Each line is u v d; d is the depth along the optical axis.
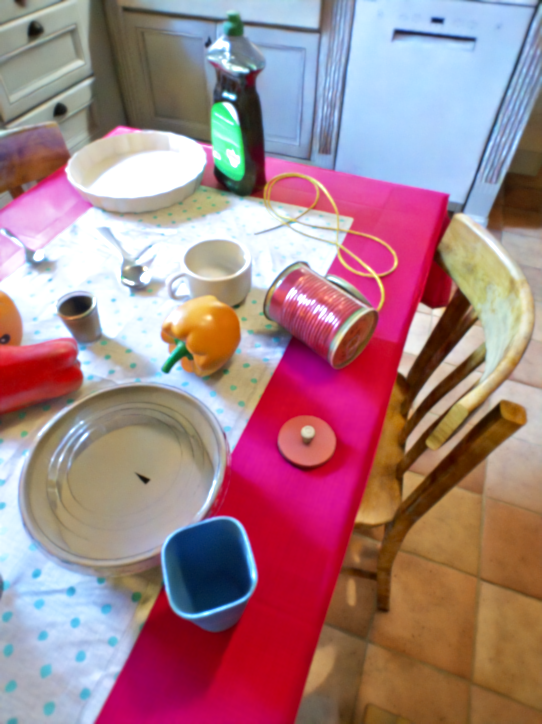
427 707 0.968
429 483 0.655
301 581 0.424
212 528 0.368
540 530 1.212
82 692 0.369
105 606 0.409
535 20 1.548
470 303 0.774
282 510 0.468
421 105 1.848
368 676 1.002
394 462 0.833
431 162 1.988
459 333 0.731
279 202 0.849
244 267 0.621
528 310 0.564
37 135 0.907
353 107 1.943
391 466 0.828
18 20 1.625
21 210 0.823
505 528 1.215
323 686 0.990
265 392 0.565
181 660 0.384
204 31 1.932
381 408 0.549
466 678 1.002
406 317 0.651
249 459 0.505
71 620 0.402
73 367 0.526
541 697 0.980
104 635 0.395
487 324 0.662
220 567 0.419
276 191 0.873
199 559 0.397
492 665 1.017
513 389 1.515
